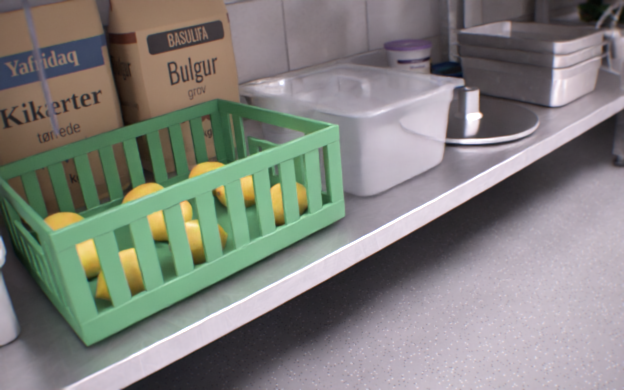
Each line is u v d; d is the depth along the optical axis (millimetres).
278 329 950
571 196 1302
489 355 835
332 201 786
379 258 1133
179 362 889
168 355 607
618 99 1275
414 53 1436
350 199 888
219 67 1085
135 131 868
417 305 975
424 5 1726
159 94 1007
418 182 924
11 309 607
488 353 839
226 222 826
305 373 843
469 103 1148
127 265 633
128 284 630
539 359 812
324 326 946
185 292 652
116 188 872
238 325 664
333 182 778
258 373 852
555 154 1555
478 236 1174
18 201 611
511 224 1207
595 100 1274
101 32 905
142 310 617
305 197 793
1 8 968
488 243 1143
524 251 1099
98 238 560
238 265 697
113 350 587
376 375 824
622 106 1303
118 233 824
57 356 582
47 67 853
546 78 1214
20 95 839
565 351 820
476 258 1095
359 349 883
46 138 883
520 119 1135
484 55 1322
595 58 1250
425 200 859
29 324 642
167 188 603
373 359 857
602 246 1082
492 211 1272
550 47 1180
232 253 686
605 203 1251
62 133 898
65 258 540
